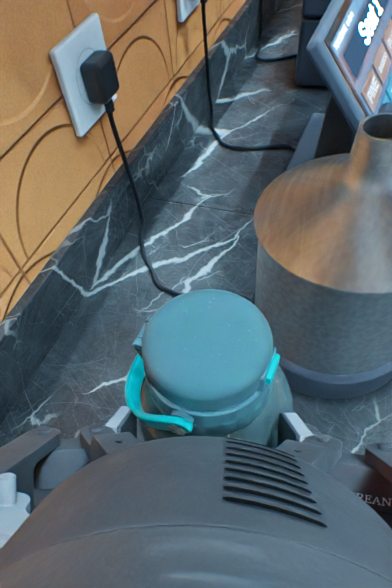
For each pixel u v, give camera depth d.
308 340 0.338
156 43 0.545
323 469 0.121
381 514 0.132
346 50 0.409
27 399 0.462
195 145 0.678
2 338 0.413
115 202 0.532
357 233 0.269
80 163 0.472
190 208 0.594
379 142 0.245
